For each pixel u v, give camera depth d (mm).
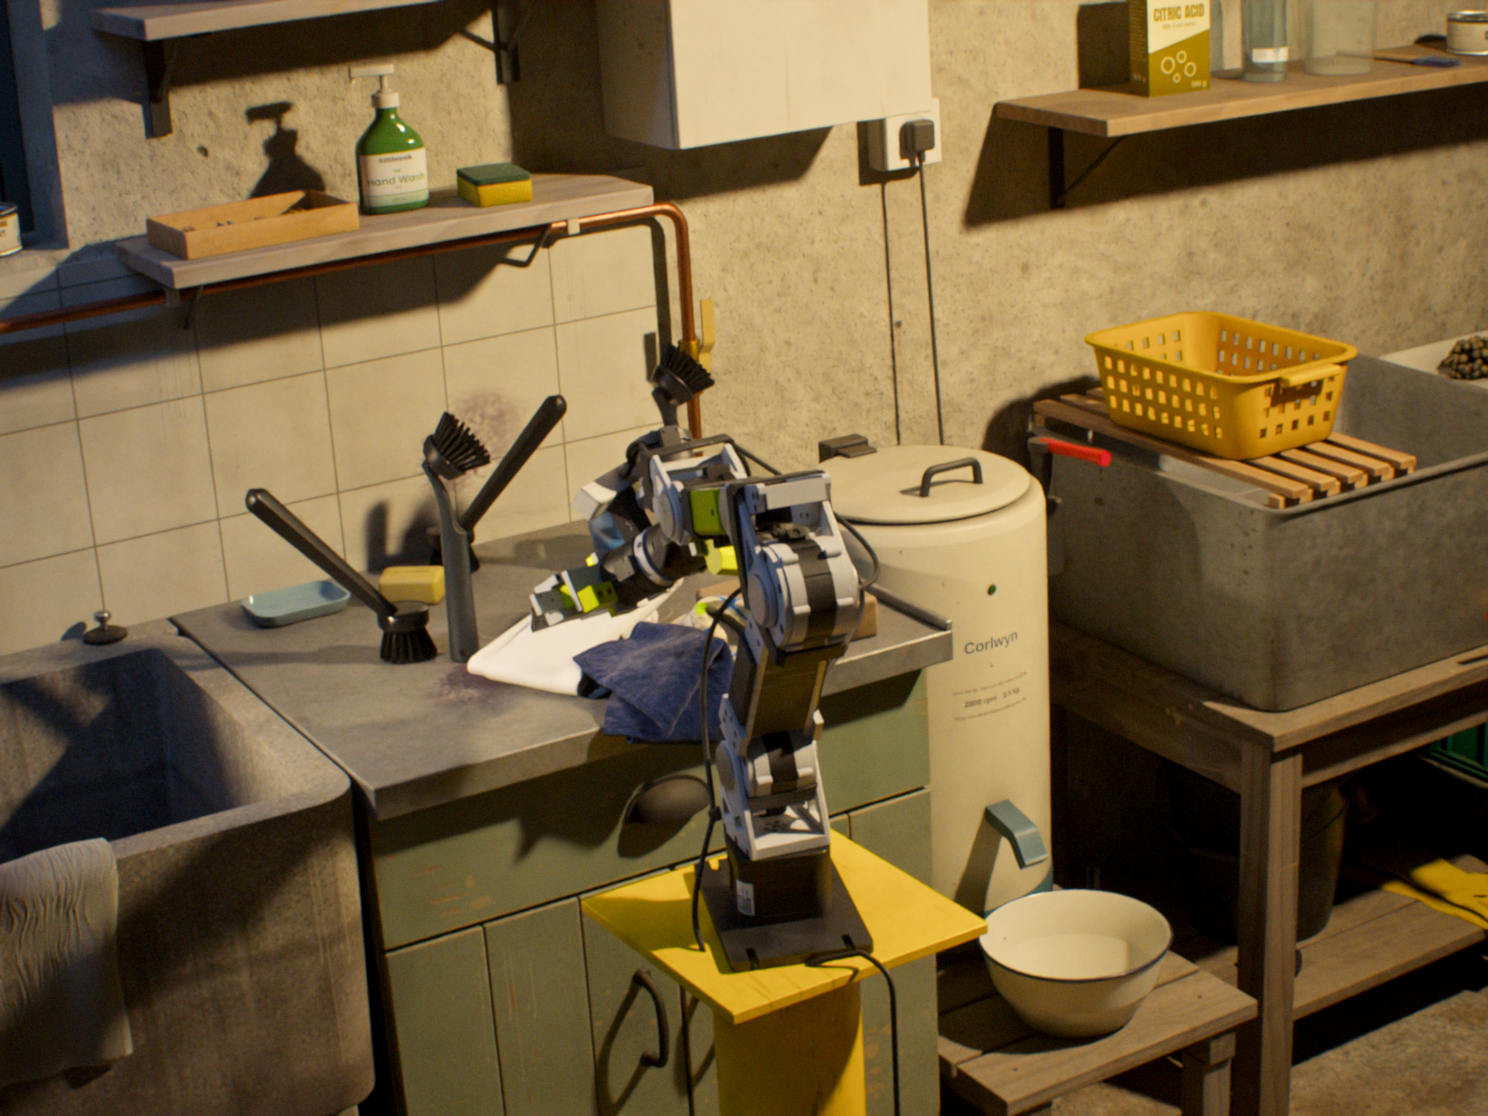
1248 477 3024
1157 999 2992
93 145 2669
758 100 2871
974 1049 2910
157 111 2689
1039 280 3382
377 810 2354
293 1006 2368
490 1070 2545
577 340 3033
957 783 3007
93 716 2731
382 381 2913
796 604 2013
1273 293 3610
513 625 2749
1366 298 3712
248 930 2319
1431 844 3699
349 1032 2412
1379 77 3322
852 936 2186
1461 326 3836
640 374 3090
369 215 2746
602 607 2365
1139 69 3235
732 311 3144
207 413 2811
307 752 2439
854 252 3216
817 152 3148
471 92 2885
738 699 2154
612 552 2388
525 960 2532
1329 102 3253
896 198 3228
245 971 2330
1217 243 3530
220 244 2587
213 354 2796
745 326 3160
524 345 2997
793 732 2197
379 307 2887
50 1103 2261
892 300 3266
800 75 2891
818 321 3215
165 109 2693
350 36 2790
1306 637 3058
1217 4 3421
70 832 2746
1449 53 3519
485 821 2465
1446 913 3477
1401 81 3312
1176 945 3451
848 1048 2261
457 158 2897
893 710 2694
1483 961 3618
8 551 2729
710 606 2561
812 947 2171
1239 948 3181
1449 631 3200
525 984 2540
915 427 3337
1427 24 3639
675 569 2340
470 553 2919
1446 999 3521
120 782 2765
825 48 2899
